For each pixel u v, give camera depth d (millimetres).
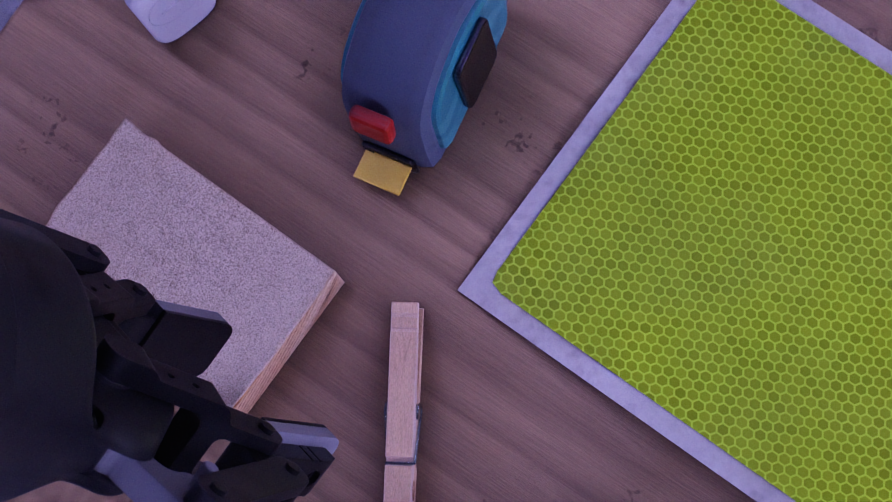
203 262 653
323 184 675
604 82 670
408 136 632
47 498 663
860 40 657
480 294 658
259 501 472
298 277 648
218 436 500
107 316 521
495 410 650
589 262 654
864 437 624
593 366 646
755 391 634
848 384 629
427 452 650
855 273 638
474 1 617
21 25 702
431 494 647
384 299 663
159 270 655
